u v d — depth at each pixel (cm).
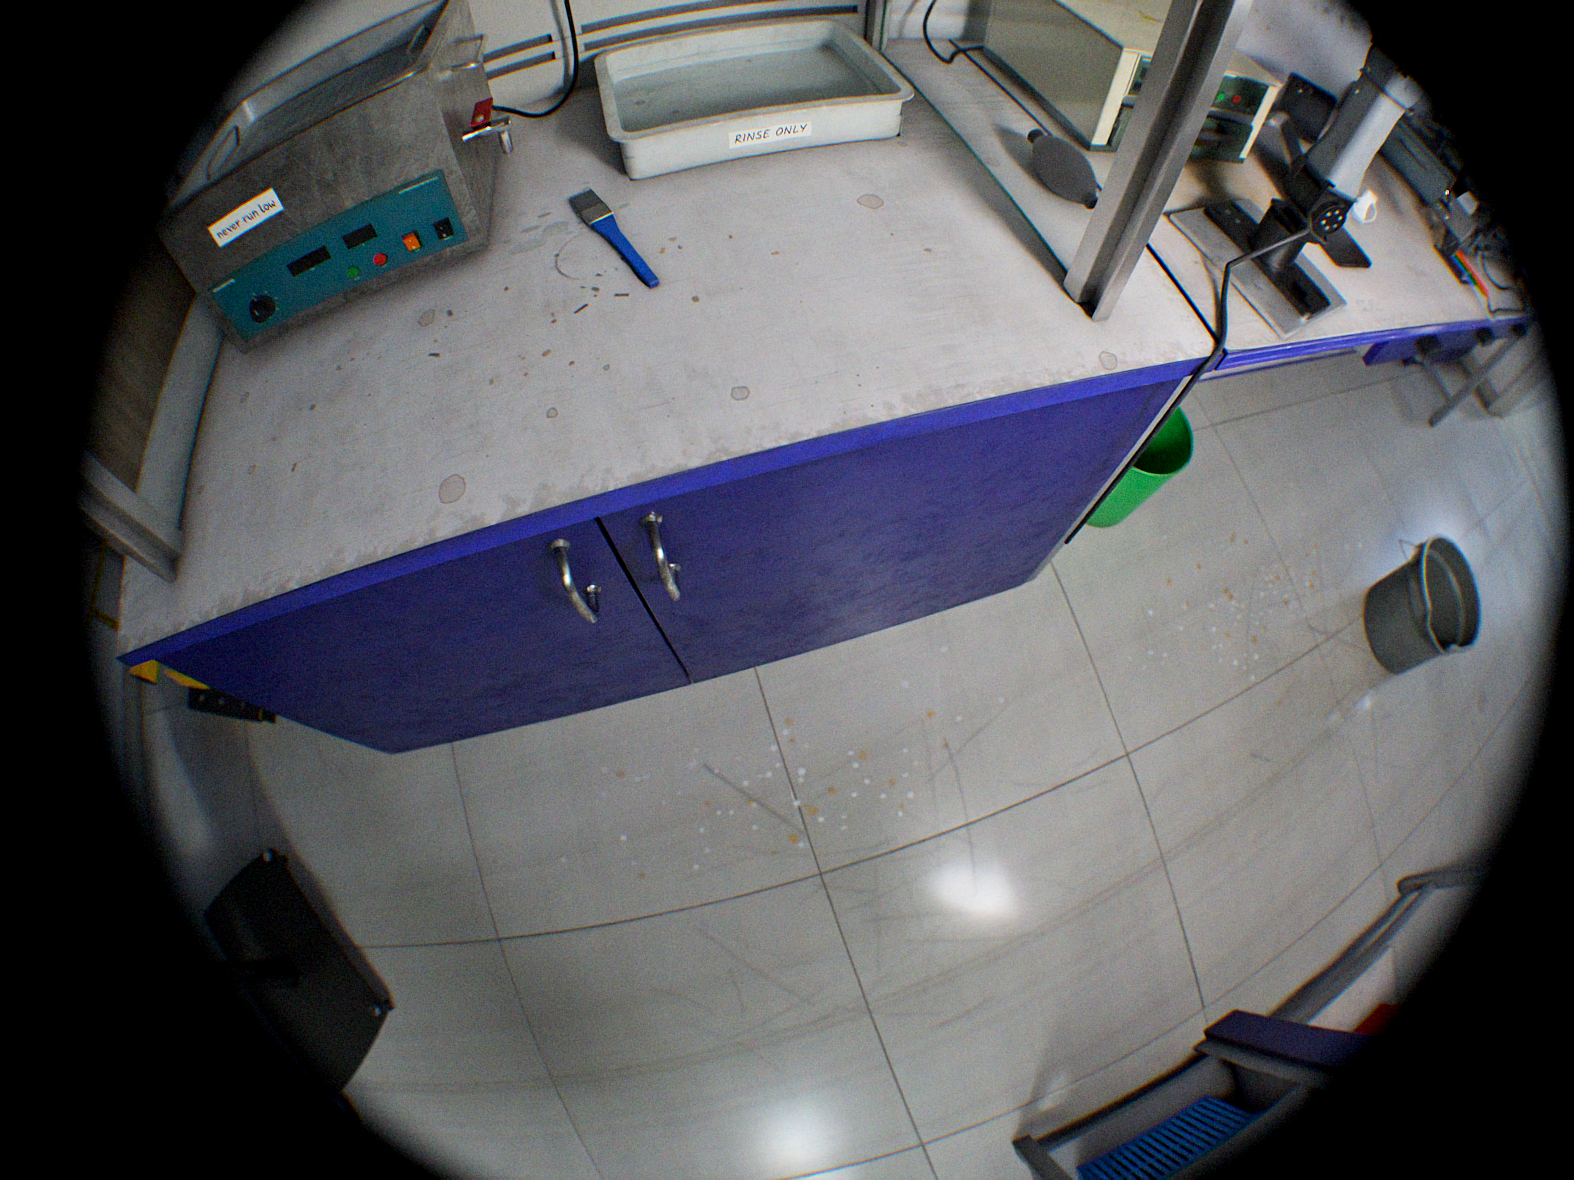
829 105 60.3
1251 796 110.9
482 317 54.7
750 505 61.0
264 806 98.1
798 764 113.0
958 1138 82.3
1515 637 126.9
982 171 66.3
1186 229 64.2
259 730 105.0
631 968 95.6
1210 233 64.4
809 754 113.9
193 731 101.4
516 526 47.3
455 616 61.5
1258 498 140.2
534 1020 88.8
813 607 92.8
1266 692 120.3
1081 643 124.0
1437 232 82.9
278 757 103.3
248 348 51.5
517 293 56.0
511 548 53.9
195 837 90.5
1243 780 112.4
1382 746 114.4
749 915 101.3
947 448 62.9
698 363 52.9
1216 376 134.4
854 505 67.8
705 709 116.1
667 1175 76.2
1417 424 158.2
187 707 103.5
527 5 57.9
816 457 52.8
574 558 59.2
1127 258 49.6
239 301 45.9
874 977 97.4
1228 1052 78.2
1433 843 102.3
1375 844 104.2
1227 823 108.8
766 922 101.0
